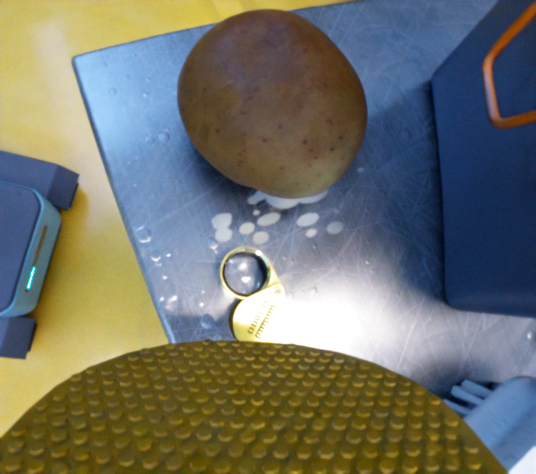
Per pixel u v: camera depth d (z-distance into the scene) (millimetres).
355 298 204
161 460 61
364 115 157
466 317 218
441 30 263
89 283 1005
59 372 942
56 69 1099
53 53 1107
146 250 185
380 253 213
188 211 194
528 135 156
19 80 1066
